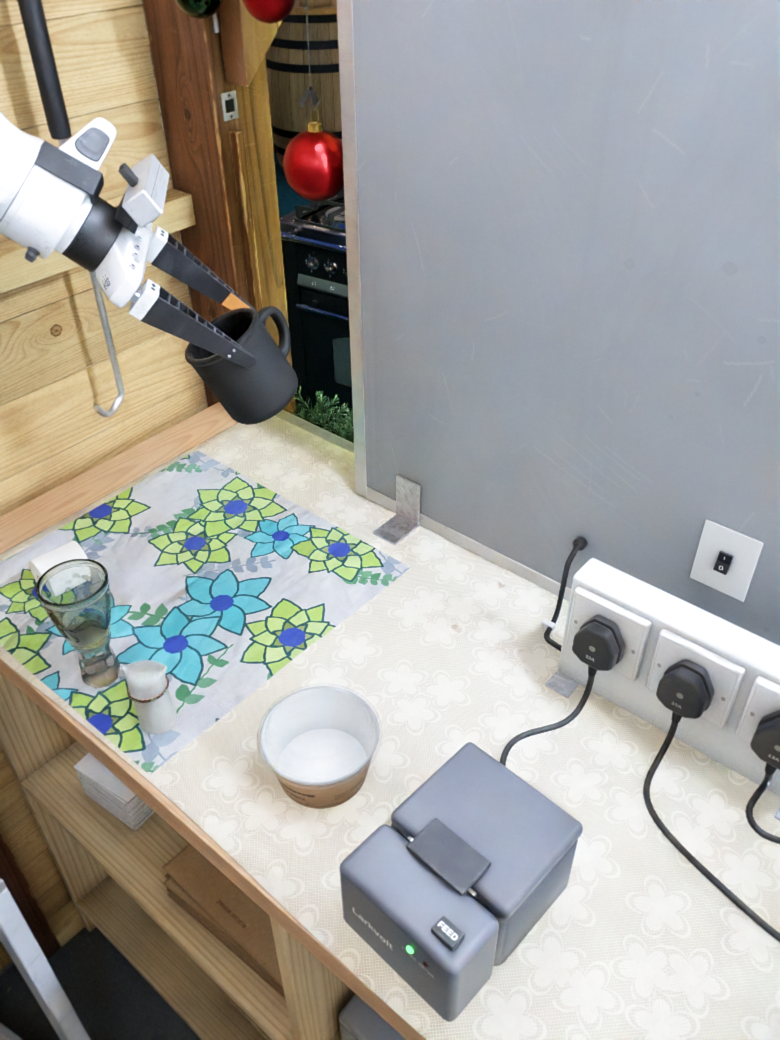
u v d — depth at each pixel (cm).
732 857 80.3
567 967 72.6
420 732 91.7
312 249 251.4
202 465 130.8
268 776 87.5
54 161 72.5
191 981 156.3
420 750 89.9
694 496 87.6
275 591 108.9
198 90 113.8
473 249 90.6
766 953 73.4
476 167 85.5
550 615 105.3
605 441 91.6
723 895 77.4
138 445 135.7
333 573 111.4
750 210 70.6
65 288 120.5
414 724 92.5
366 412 114.9
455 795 74.2
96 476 129.1
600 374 87.9
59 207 73.3
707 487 86.1
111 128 76.5
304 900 77.3
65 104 110.2
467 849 69.7
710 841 81.6
